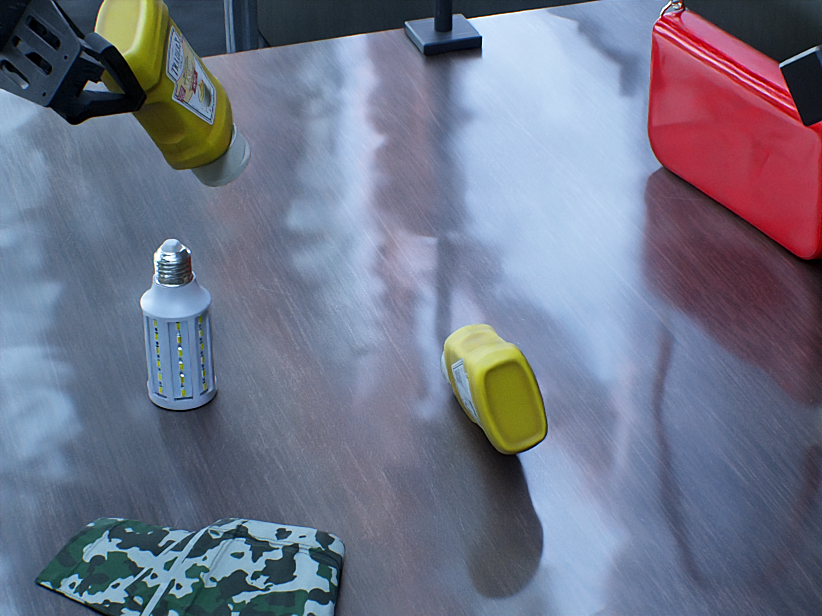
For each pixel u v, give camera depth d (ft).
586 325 5.473
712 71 5.855
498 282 5.661
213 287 5.656
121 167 6.248
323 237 5.878
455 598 4.541
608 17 7.136
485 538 4.719
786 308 5.533
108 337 5.449
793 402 5.161
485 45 6.950
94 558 4.612
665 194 6.069
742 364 5.308
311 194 6.091
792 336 5.416
